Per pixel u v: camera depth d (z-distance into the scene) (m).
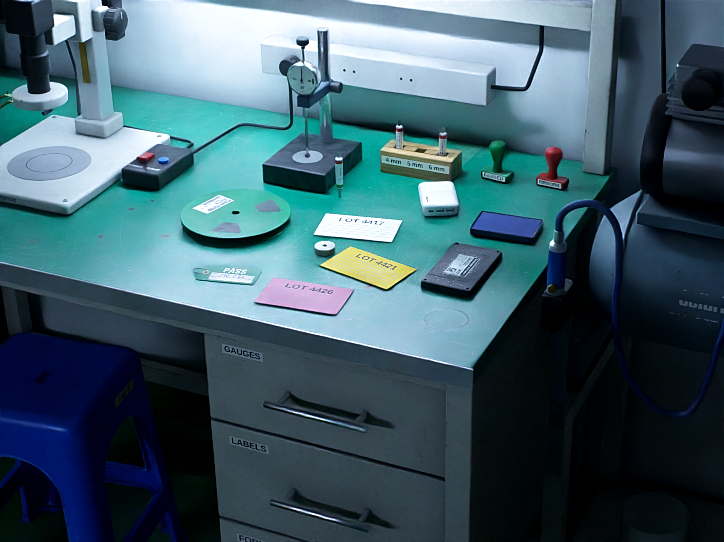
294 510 2.170
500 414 2.205
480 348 1.931
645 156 2.090
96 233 2.256
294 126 2.625
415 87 2.466
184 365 3.121
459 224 2.260
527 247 2.186
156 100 2.751
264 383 2.137
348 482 2.156
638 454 2.712
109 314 3.148
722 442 2.620
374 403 2.062
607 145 2.386
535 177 2.409
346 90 2.621
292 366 2.097
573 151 2.480
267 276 2.121
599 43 2.303
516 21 2.353
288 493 2.201
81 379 2.511
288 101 2.687
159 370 3.052
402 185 2.391
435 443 2.047
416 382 1.983
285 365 2.102
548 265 2.037
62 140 2.537
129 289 2.094
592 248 2.219
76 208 2.325
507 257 2.159
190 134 2.601
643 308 2.156
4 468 3.048
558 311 2.056
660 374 2.610
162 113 2.693
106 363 2.556
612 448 2.651
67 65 2.877
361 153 2.475
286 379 2.114
